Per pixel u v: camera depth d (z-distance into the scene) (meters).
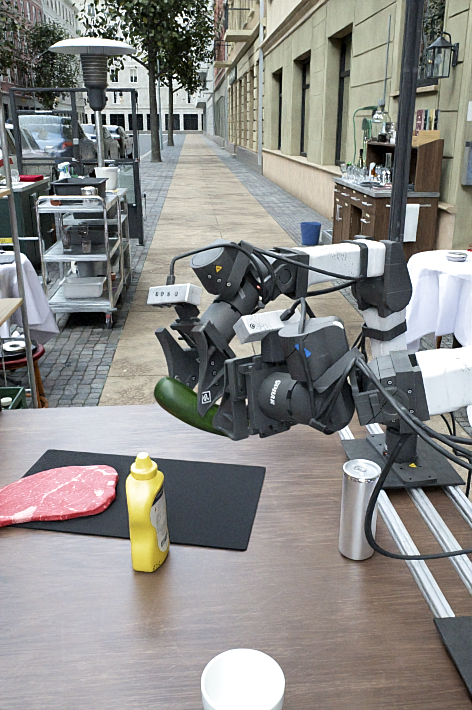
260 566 1.028
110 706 0.781
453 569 1.021
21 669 0.834
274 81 17.421
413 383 0.662
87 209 4.540
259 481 1.266
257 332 0.740
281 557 1.050
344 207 6.786
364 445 1.361
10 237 6.232
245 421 0.787
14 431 1.483
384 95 7.339
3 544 1.083
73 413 1.575
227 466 1.322
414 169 6.183
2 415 1.565
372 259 1.061
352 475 0.992
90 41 5.549
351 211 6.515
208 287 0.925
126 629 0.900
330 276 1.027
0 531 1.118
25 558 1.048
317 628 0.901
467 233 5.581
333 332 0.675
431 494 1.228
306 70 13.868
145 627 0.904
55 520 1.133
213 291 0.926
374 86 7.756
